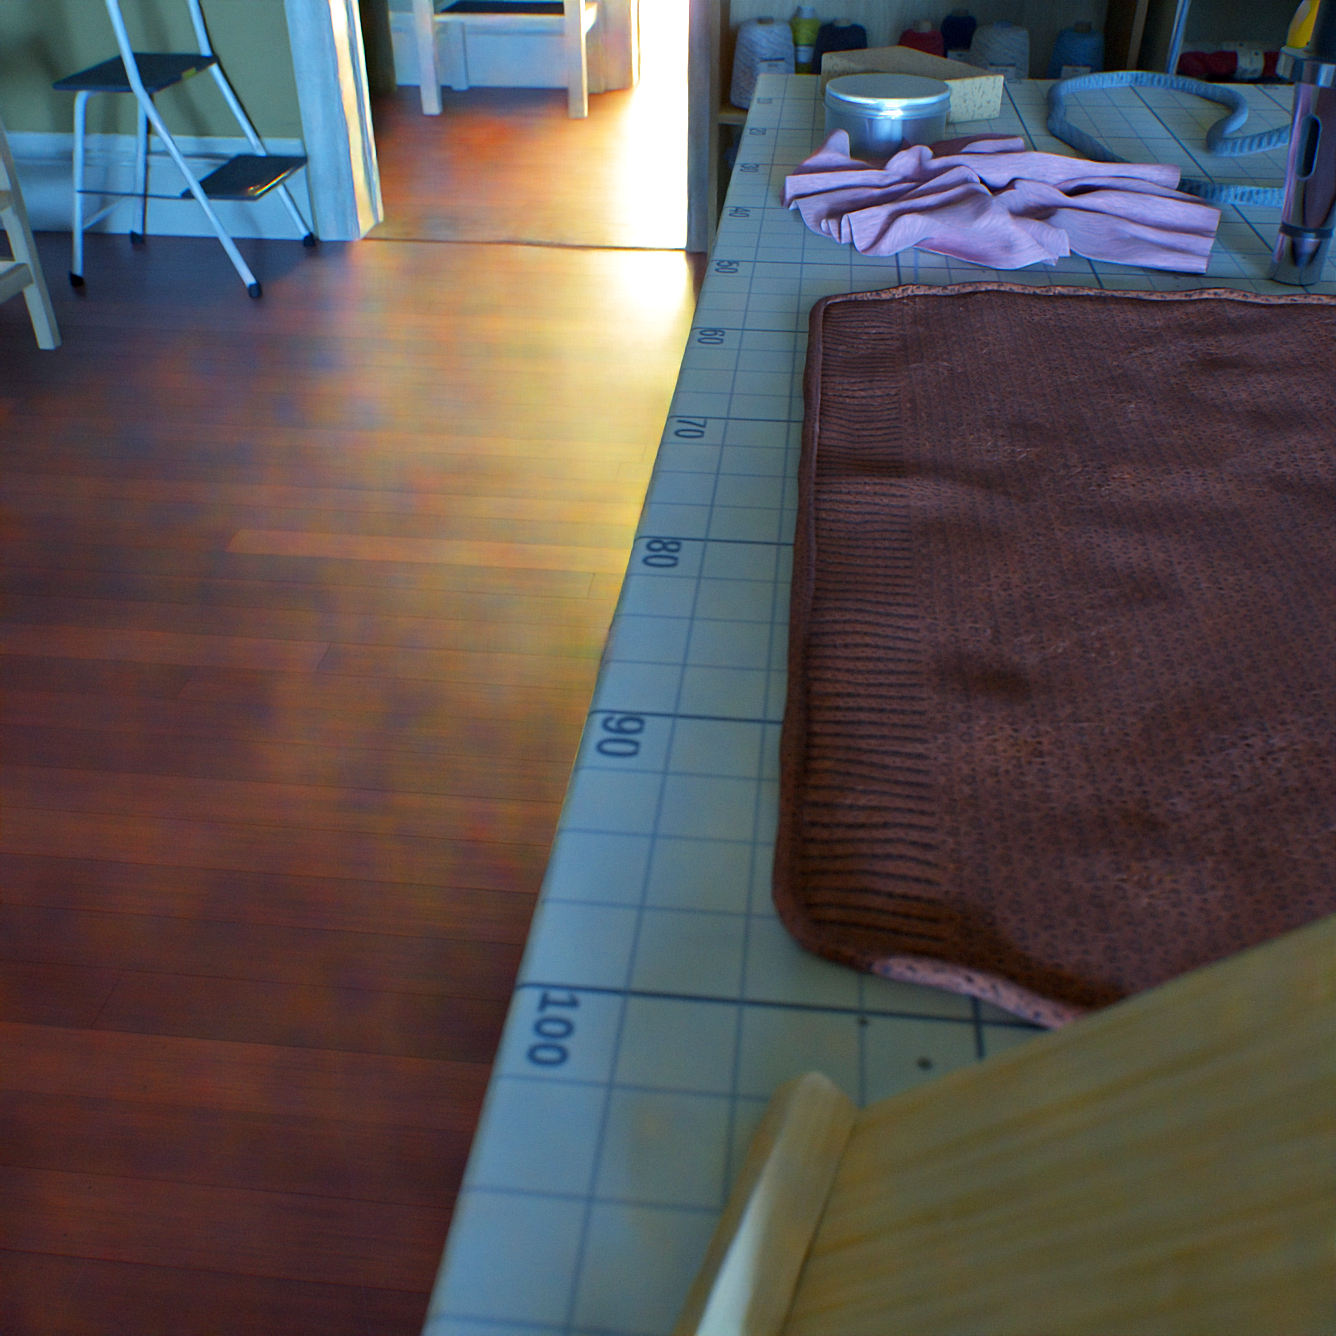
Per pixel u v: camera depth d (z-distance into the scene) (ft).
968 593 1.345
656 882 1.027
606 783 1.125
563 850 1.057
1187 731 1.155
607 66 15.892
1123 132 3.062
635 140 13.908
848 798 1.079
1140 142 2.983
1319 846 1.031
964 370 1.835
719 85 9.178
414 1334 3.406
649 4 21.436
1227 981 0.637
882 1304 0.653
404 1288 3.508
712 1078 0.875
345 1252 3.592
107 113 10.719
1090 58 8.888
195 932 4.565
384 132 14.190
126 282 10.165
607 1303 0.748
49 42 10.454
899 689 1.207
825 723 1.169
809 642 1.275
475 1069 4.091
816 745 1.141
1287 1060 0.566
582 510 7.112
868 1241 0.703
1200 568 1.384
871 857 1.022
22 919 4.616
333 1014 4.269
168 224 11.126
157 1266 3.558
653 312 9.631
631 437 7.871
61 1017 4.258
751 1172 0.755
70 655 5.965
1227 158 2.866
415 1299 3.483
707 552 1.451
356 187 10.899
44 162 10.974
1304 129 2.056
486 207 11.852
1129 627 1.291
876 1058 0.889
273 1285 3.514
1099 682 1.216
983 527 1.459
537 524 6.982
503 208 11.827
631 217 11.601
